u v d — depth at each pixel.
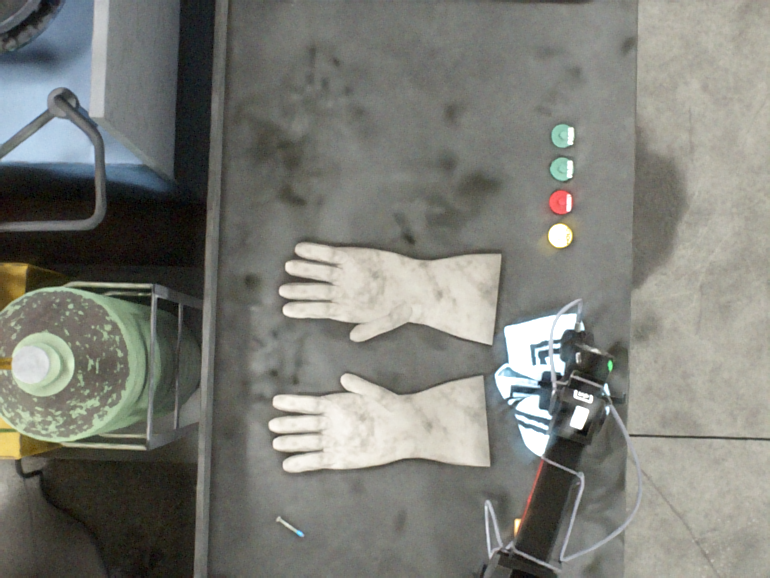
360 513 2.950
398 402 2.944
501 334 2.963
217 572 2.945
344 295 2.948
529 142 2.977
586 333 2.684
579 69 2.983
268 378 2.959
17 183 3.475
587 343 2.679
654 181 3.839
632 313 3.826
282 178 2.973
